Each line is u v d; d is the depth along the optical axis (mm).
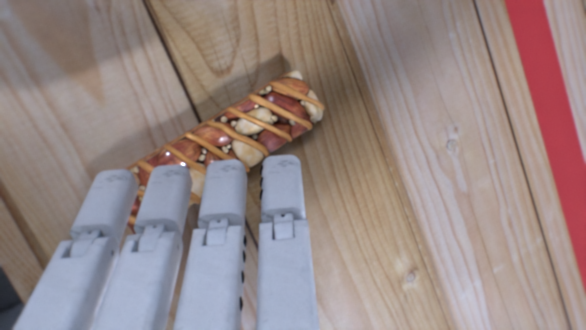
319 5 242
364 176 260
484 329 302
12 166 196
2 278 718
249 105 219
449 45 275
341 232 257
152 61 213
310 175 247
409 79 266
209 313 106
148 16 211
